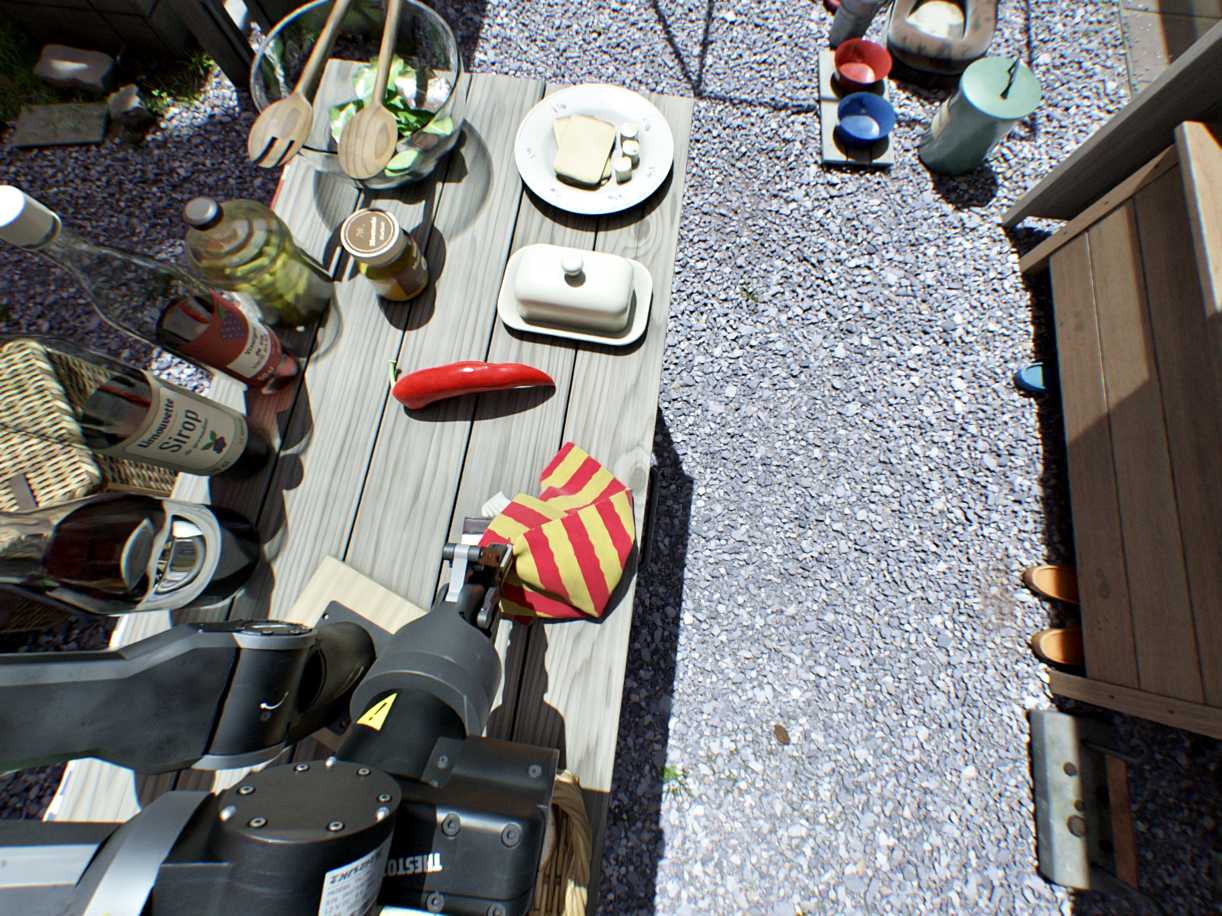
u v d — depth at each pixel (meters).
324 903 0.142
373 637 0.459
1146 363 1.046
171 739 0.288
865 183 1.516
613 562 0.441
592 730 0.454
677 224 0.586
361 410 0.530
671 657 1.181
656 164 0.586
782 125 1.560
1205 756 1.137
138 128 1.544
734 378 1.357
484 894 0.185
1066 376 1.234
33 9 1.514
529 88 0.636
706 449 1.302
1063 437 1.312
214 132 1.559
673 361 1.365
